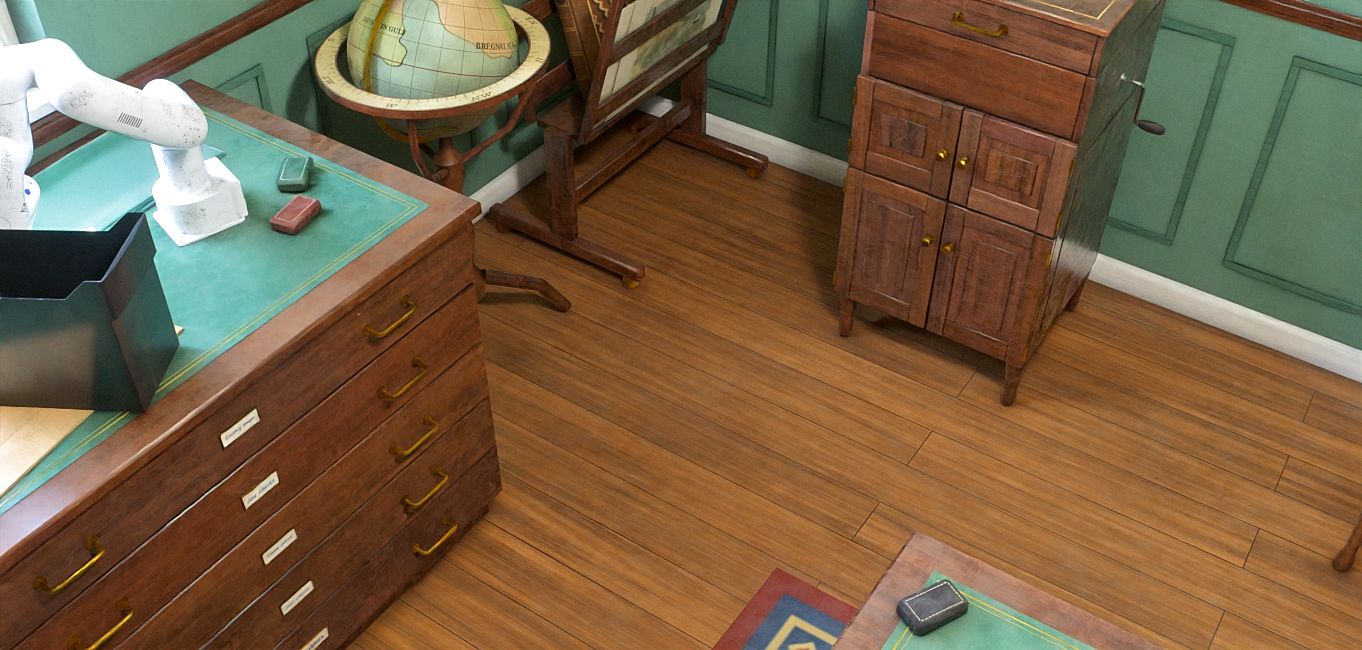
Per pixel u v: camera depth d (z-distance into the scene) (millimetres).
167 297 2070
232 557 2092
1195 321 3369
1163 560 2750
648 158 3979
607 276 3526
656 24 3211
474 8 2619
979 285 2924
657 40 3314
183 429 1856
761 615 2649
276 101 2902
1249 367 3228
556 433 3063
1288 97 2894
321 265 2133
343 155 2393
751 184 3867
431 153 2965
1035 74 2551
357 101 2588
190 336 1995
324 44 2779
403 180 2327
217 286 2091
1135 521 2837
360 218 2235
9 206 1915
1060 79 2524
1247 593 2677
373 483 2358
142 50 2533
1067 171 2612
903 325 3362
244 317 2030
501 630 2626
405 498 2462
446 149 2909
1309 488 2905
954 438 3043
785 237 3660
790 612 2653
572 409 3126
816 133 3813
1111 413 3103
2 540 1674
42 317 1733
